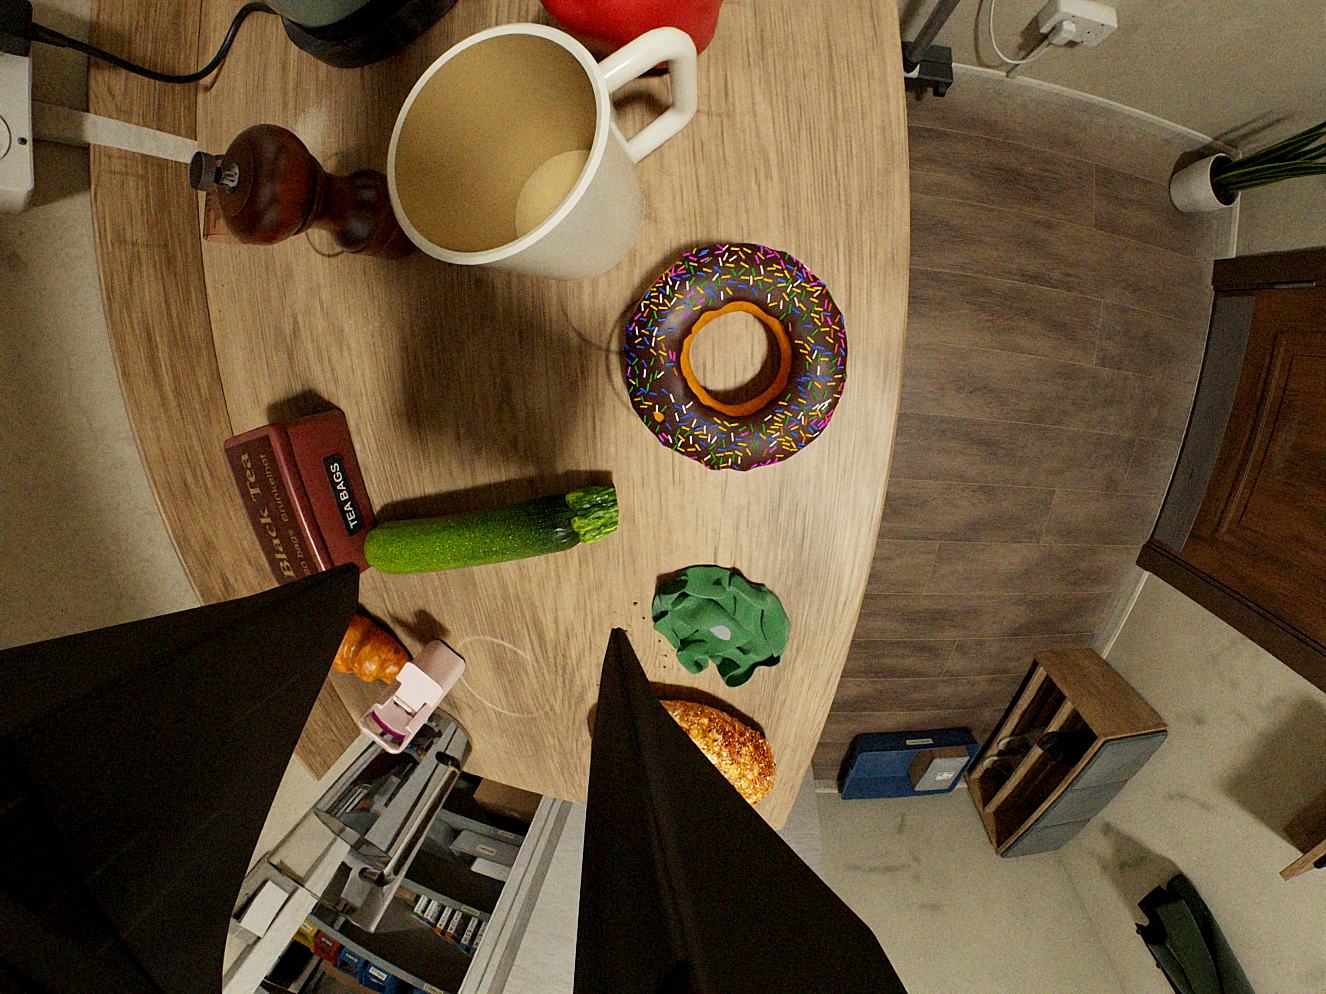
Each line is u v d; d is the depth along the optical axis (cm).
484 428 23.1
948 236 76.8
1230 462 58.4
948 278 80.6
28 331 11.2
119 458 18.9
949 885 98.1
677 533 23.2
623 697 6.4
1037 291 75.3
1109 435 82.0
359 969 75.6
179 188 18.4
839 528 21.2
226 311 23.8
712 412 17.2
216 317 24.3
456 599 28.8
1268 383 45.6
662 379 16.9
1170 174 50.7
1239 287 49.0
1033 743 113.0
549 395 21.6
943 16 37.4
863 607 118.2
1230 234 47.2
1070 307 74.0
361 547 25.8
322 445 22.8
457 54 8.6
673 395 17.0
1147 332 68.8
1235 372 54.7
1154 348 69.5
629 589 25.2
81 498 16.1
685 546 23.4
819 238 16.2
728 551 23.0
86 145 10.9
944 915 88.7
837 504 20.7
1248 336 49.3
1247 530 53.1
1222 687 54.0
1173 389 71.2
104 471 17.7
